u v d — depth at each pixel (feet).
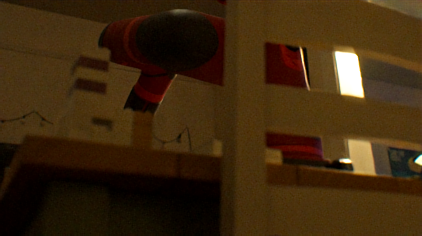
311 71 10.080
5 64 11.990
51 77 12.340
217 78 3.325
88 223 1.674
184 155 1.775
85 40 13.182
